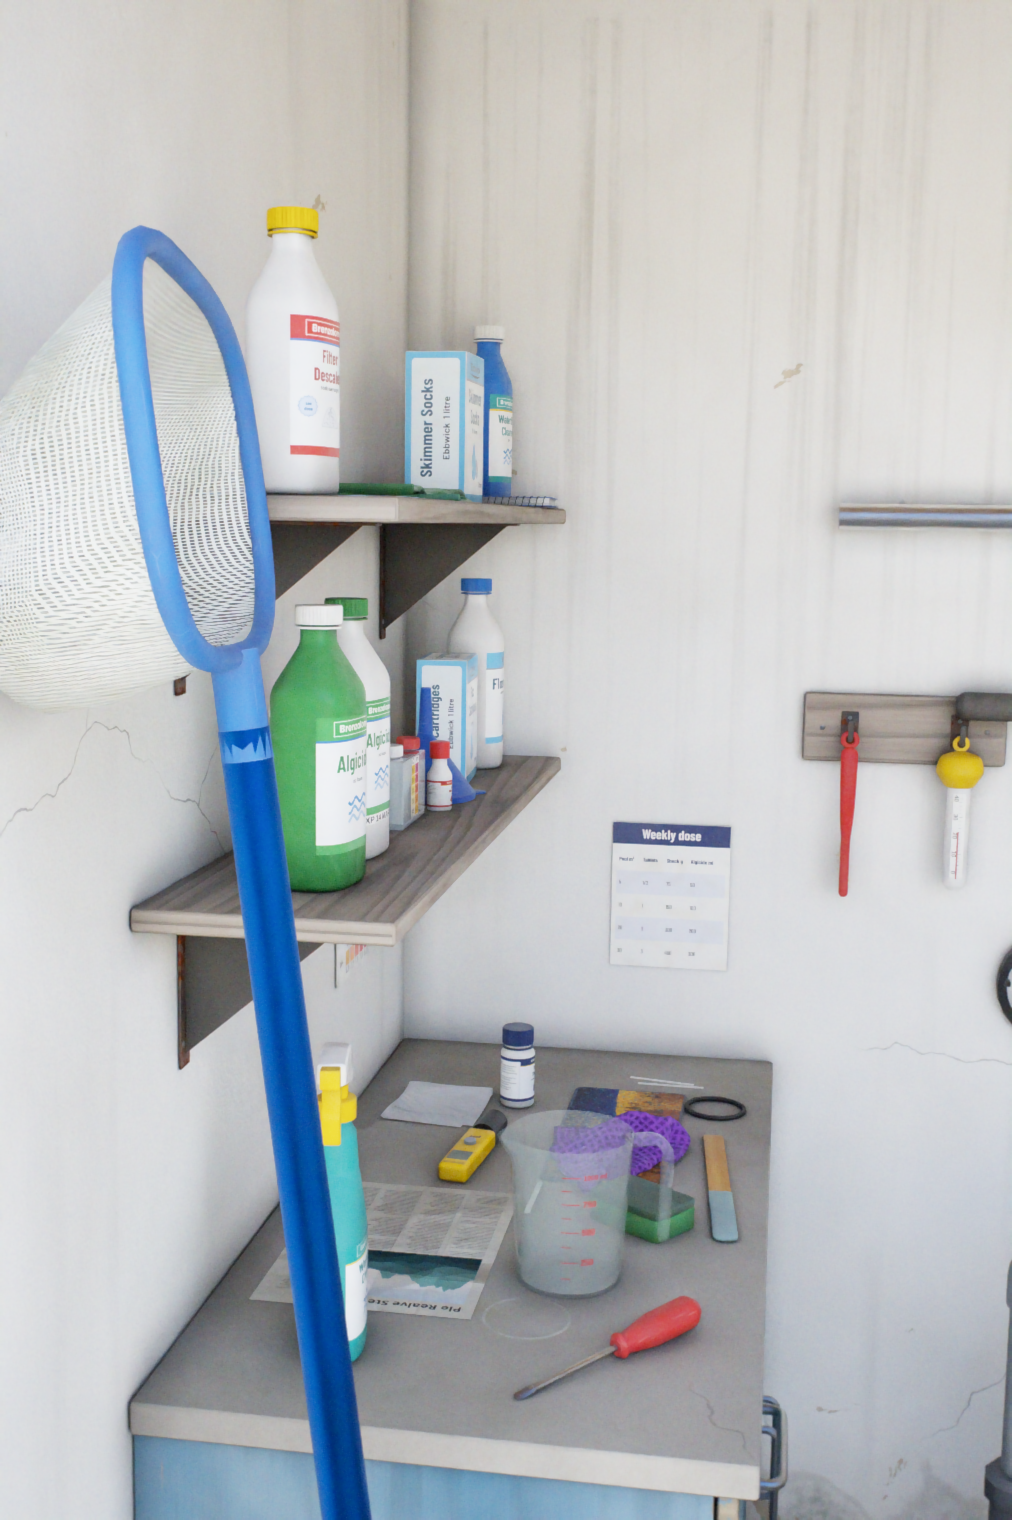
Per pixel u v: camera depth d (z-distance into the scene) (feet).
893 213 7.072
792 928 7.525
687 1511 4.393
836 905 7.480
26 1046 3.896
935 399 7.139
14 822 3.793
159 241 3.036
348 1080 4.799
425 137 7.348
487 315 7.402
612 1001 7.703
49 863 3.983
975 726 7.233
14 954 3.817
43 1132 4.004
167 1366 4.777
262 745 3.514
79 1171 4.222
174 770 4.781
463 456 6.253
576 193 7.274
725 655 7.420
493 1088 7.161
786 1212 7.696
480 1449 4.430
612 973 7.687
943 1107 7.517
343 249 6.351
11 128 3.657
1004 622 7.209
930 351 7.118
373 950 7.230
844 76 7.035
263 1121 5.745
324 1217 3.613
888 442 7.193
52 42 3.841
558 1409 4.577
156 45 4.455
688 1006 7.648
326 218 6.108
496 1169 6.266
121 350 2.746
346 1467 3.652
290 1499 4.576
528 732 7.609
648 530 7.406
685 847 7.546
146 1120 4.664
